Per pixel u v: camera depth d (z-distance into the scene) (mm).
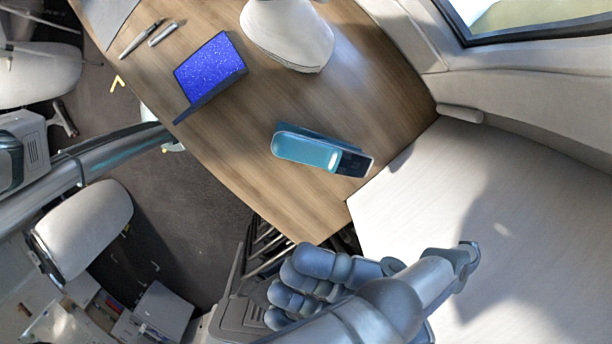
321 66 202
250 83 289
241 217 1378
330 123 308
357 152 266
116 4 213
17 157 126
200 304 1900
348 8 241
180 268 1659
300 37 135
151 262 1680
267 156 332
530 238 82
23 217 183
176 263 1635
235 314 844
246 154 331
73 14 713
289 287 92
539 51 54
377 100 292
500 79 104
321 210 366
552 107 61
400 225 220
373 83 282
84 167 448
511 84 94
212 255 1546
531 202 97
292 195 356
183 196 1339
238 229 1420
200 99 219
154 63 274
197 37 261
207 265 1602
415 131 306
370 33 254
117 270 1875
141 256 1663
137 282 1903
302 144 244
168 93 294
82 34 827
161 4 232
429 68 199
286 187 351
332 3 239
